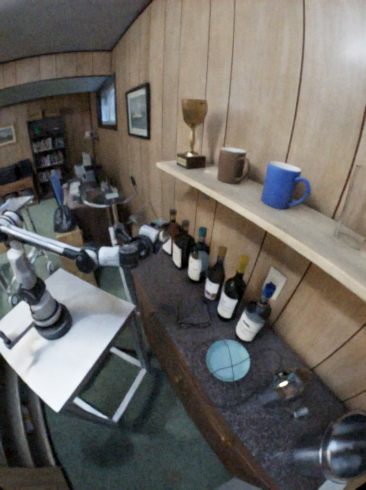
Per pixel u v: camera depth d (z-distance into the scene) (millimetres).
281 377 365
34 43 917
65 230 1548
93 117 3406
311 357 512
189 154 654
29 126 3027
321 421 348
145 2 696
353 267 249
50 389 443
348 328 389
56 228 1521
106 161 2928
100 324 679
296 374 328
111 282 2015
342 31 190
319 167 392
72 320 677
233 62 487
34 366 493
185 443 846
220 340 602
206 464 721
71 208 1829
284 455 290
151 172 1340
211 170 665
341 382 401
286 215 391
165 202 1257
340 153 334
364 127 264
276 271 595
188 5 506
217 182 549
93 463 662
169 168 665
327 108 320
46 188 3945
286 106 409
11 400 666
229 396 463
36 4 434
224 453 576
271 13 296
